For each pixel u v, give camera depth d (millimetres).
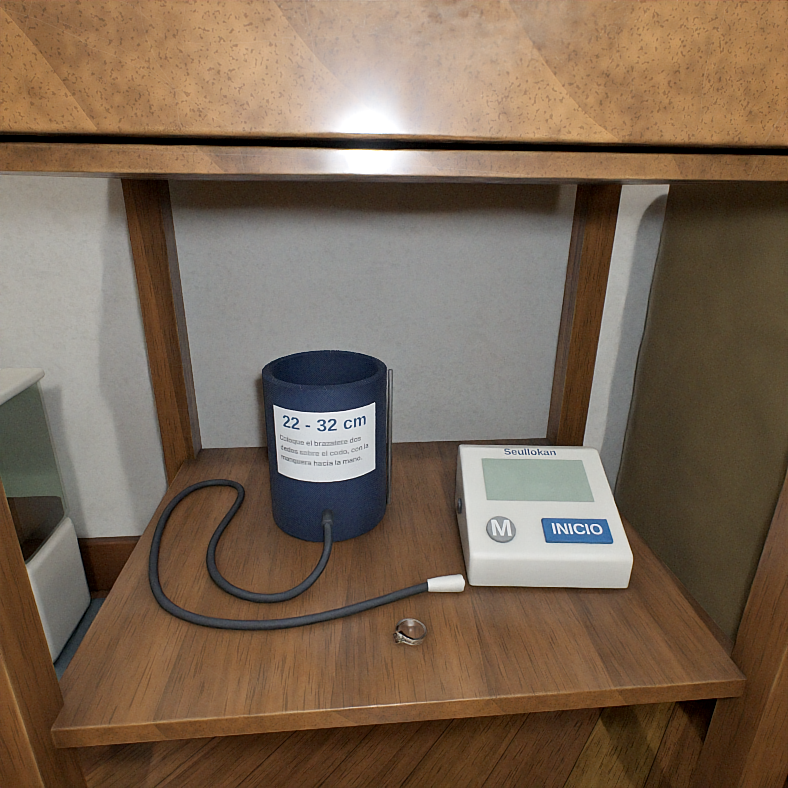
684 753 505
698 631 365
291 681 325
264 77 179
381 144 297
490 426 679
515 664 338
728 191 457
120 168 201
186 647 348
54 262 565
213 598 389
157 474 662
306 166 206
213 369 621
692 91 192
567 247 608
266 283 592
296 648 348
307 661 339
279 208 566
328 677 328
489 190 579
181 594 393
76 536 631
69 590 609
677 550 537
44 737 289
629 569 394
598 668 336
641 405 600
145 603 384
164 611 377
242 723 305
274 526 472
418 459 591
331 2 173
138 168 201
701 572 500
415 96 185
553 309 632
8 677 259
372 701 313
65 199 545
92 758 494
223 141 288
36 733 281
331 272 594
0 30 168
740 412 449
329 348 625
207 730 305
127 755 497
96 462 649
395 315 618
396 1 175
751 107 196
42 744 287
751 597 325
